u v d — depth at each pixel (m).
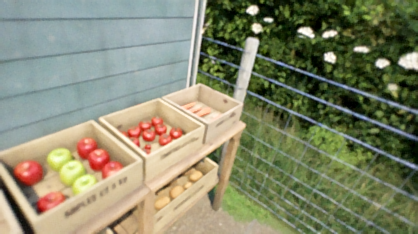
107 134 0.828
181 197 1.172
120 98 1.105
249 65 1.392
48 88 0.828
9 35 0.680
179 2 1.128
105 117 0.920
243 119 2.562
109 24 0.903
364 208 1.788
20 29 0.695
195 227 1.510
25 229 0.619
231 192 1.799
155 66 1.197
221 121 1.090
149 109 1.097
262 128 2.327
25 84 0.767
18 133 0.818
